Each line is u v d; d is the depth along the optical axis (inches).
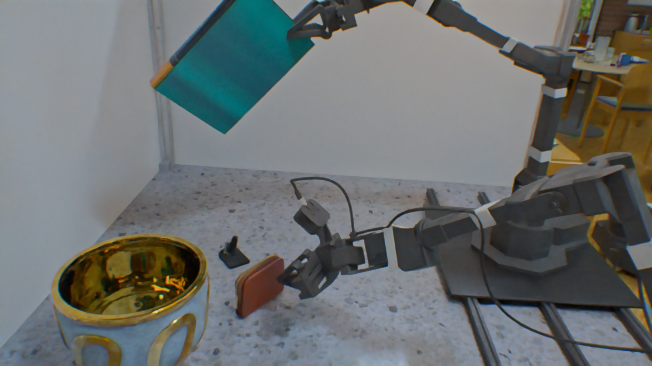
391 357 31.85
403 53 52.18
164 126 55.56
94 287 29.87
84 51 38.13
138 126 49.62
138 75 48.76
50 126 34.25
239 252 41.47
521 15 50.19
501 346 33.41
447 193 55.62
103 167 42.61
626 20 240.91
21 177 31.42
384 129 55.87
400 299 37.44
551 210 20.49
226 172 57.24
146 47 50.31
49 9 33.21
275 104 55.01
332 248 30.67
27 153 31.87
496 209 23.35
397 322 35.01
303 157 57.65
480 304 37.47
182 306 25.80
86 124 39.19
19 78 30.56
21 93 30.85
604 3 239.91
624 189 19.44
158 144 55.63
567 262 41.81
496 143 56.18
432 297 37.91
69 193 37.33
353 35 51.55
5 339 30.91
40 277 34.26
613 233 102.70
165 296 32.19
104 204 43.27
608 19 240.79
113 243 30.05
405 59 52.45
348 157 57.47
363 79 53.50
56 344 31.12
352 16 29.45
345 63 52.82
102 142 42.11
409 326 34.70
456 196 55.03
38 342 31.18
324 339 32.99
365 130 55.99
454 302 37.50
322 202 51.65
